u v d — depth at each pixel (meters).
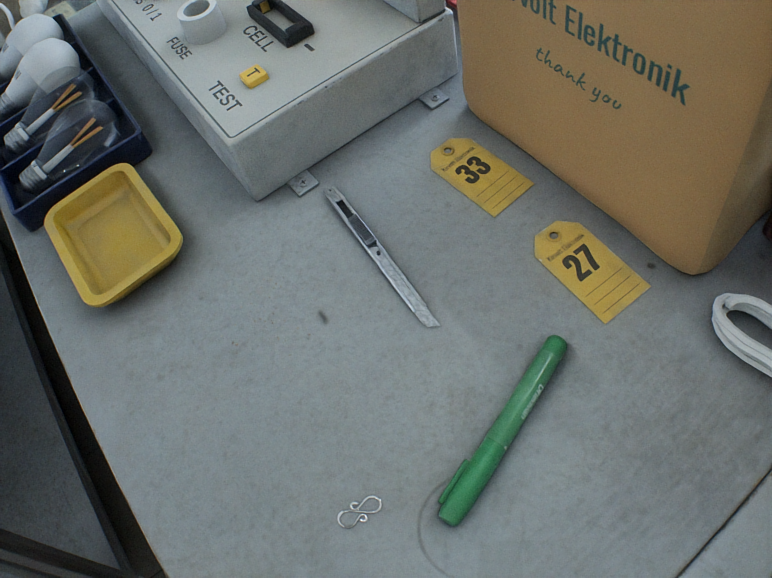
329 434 0.403
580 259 0.461
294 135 0.506
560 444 0.385
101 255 0.506
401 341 0.438
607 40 0.371
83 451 1.340
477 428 0.397
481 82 0.511
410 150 0.542
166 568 0.359
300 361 0.436
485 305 0.448
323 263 0.482
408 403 0.411
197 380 0.434
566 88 0.431
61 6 1.427
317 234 0.499
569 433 0.389
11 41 0.634
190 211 0.527
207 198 0.533
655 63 0.351
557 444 0.386
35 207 0.519
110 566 0.974
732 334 0.400
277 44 0.535
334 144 0.542
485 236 0.483
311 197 0.522
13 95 0.605
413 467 0.386
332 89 0.503
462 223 0.492
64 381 1.450
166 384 0.434
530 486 0.372
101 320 0.471
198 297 0.475
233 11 0.574
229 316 0.463
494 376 0.416
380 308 0.455
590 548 0.347
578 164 0.470
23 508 1.041
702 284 0.440
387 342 0.439
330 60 0.514
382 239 0.490
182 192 0.541
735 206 0.378
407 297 0.455
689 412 0.388
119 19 0.611
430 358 0.428
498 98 0.507
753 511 0.347
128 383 0.437
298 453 0.397
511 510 0.365
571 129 0.455
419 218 0.499
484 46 0.477
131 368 0.444
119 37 0.697
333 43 0.527
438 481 0.379
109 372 0.443
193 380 0.434
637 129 0.397
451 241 0.483
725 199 0.369
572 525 0.356
